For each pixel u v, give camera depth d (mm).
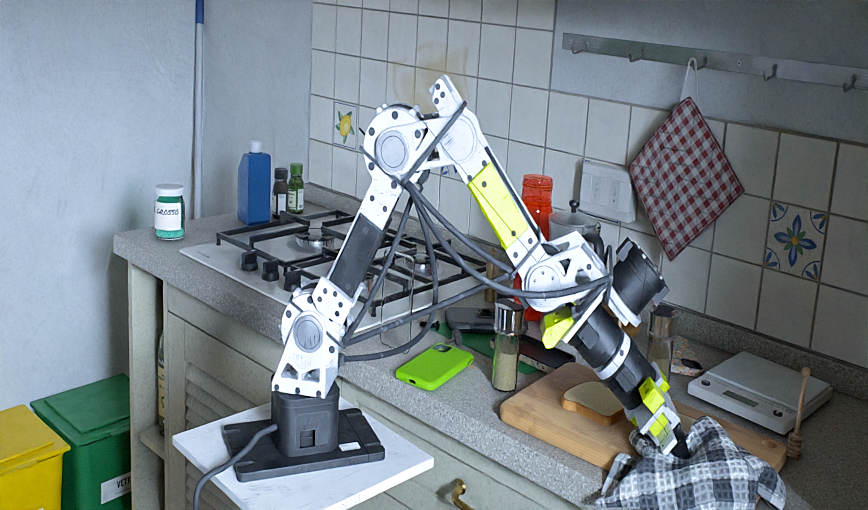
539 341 1530
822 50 1447
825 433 1320
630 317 1051
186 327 1852
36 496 2191
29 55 2300
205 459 1124
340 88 2269
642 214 1700
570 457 1184
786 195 1504
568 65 1792
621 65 1708
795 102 1486
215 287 1704
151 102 2604
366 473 1125
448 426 1303
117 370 2660
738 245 1573
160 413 2049
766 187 1527
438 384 1350
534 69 1840
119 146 2545
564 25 1788
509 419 1253
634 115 1689
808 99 1471
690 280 1645
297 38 2385
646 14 1660
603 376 1085
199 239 1984
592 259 1072
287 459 1119
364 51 2193
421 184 1082
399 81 2118
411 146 1043
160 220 1941
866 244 1423
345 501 1064
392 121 1047
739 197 1562
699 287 1633
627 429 1231
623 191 1683
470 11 1943
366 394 1470
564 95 1795
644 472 1081
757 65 1520
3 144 2283
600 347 1068
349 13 2216
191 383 1881
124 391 2515
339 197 2305
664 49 1637
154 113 2618
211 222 2125
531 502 1256
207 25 2674
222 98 2660
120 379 2584
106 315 2599
